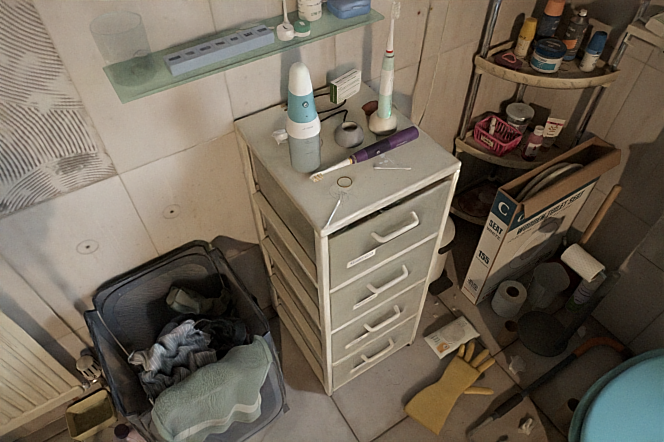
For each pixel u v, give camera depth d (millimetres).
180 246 1213
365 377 1476
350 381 1468
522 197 1349
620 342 1541
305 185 888
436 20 1184
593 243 1619
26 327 1108
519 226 1351
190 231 1197
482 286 1545
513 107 1547
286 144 968
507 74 1282
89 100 842
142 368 1075
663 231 1251
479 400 1423
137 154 967
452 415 1395
